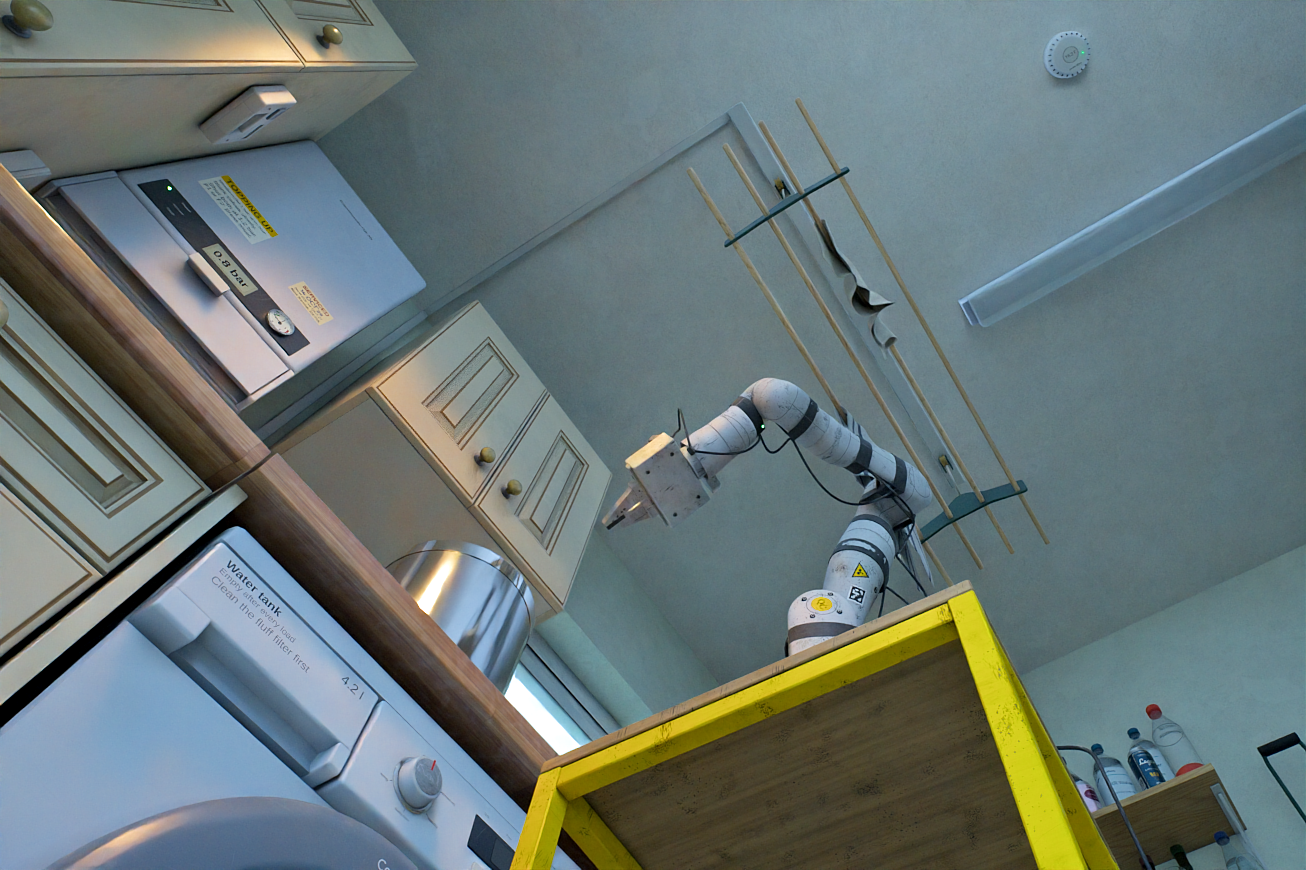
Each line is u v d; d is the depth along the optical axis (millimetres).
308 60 1365
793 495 2635
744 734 777
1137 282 2376
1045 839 492
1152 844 2110
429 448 1557
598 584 2516
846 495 2636
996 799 809
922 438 2512
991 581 2761
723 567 2736
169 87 1094
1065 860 476
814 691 727
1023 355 2459
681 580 2755
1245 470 2608
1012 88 2177
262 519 807
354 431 1532
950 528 2683
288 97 1346
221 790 640
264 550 783
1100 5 2103
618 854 813
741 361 2463
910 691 758
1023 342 2444
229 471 788
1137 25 2121
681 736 746
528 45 2134
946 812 815
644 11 2105
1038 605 2799
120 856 518
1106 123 2211
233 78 1202
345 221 1735
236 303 1329
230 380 1274
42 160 1064
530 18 2110
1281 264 2358
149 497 717
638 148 2231
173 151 1337
